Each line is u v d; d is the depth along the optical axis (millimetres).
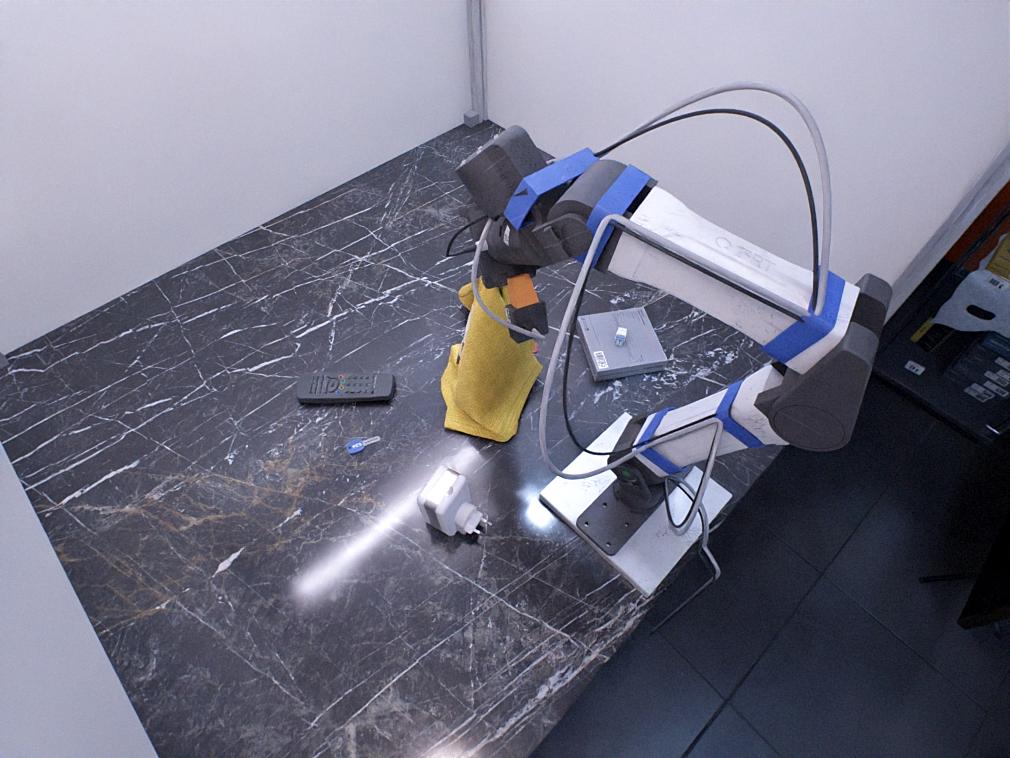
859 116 790
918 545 1529
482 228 579
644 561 730
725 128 949
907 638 1389
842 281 414
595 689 1317
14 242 853
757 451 848
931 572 1486
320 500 794
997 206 1888
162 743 621
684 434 559
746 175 972
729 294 421
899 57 716
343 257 1090
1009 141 662
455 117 1348
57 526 766
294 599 714
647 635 1388
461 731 632
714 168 1010
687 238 419
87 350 948
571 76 1123
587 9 1007
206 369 927
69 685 561
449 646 684
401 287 1044
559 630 696
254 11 899
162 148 924
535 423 873
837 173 858
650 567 726
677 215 429
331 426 865
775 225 987
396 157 1290
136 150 898
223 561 741
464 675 665
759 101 880
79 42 767
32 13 715
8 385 904
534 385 915
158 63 848
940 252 790
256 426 864
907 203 811
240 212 1095
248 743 622
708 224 431
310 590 721
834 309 393
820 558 1506
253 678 660
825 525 1561
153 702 644
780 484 1633
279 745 622
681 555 736
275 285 1043
